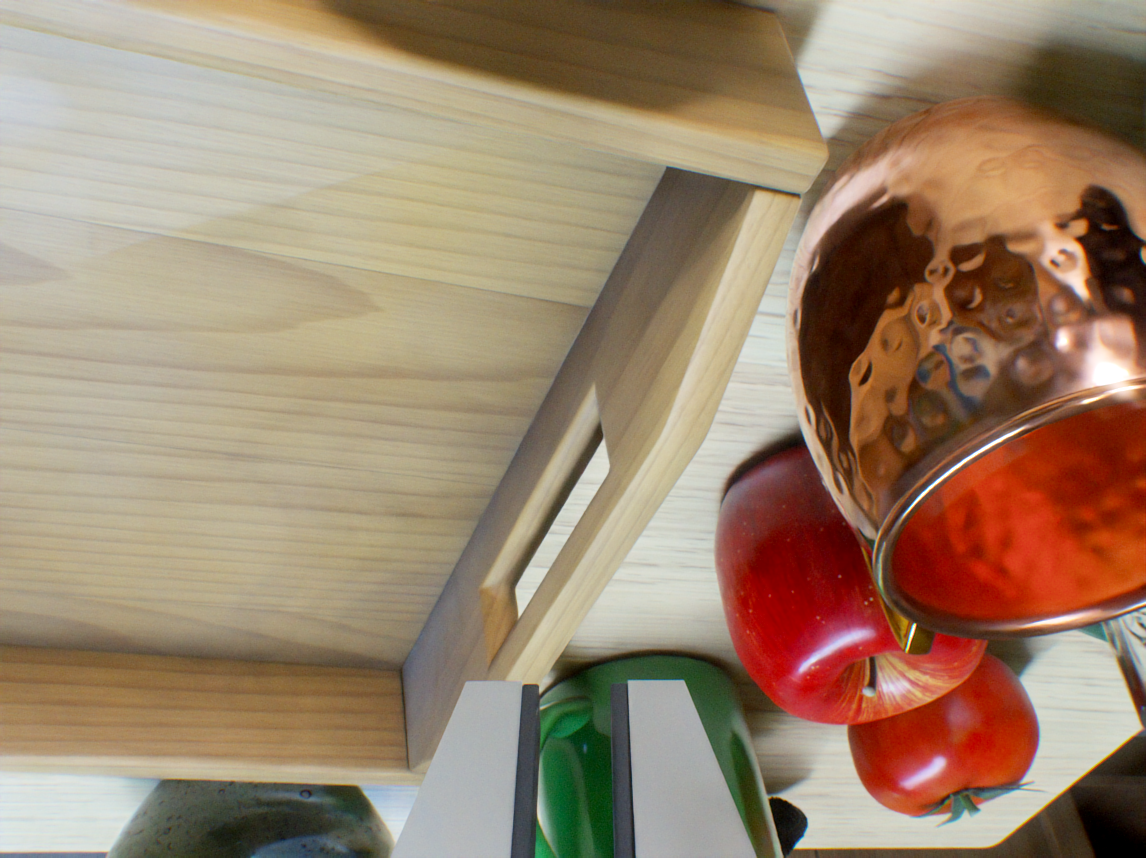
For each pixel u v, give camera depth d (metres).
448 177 0.294
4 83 0.262
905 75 0.301
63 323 0.311
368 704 0.438
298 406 0.344
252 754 0.414
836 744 0.560
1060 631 0.306
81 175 0.280
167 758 0.404
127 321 0.313
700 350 0.277
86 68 0.262
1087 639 0.519
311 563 0.397
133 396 0.333
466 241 0.309
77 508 0.363
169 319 0.315
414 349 0.333
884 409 0.267
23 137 0.272
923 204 0.274
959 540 0.327
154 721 0.409
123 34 0.217
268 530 0.382
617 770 0.150
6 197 0.282
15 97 0.264
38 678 0.405
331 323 0.323
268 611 0.413
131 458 0.350
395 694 0.444
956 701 0.477
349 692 0.439
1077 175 0.268
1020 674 0.534
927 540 0.325
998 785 0.487
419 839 0.140
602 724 0.464
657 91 0.248
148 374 0.328
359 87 0.231
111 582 0.391
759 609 0.375
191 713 0.415
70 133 0.272
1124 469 0.326
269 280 0.310
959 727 0.474
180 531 0.377
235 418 0.344
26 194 0.282
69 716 0.401
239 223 0.296
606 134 0.245
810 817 0.615
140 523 0.371
